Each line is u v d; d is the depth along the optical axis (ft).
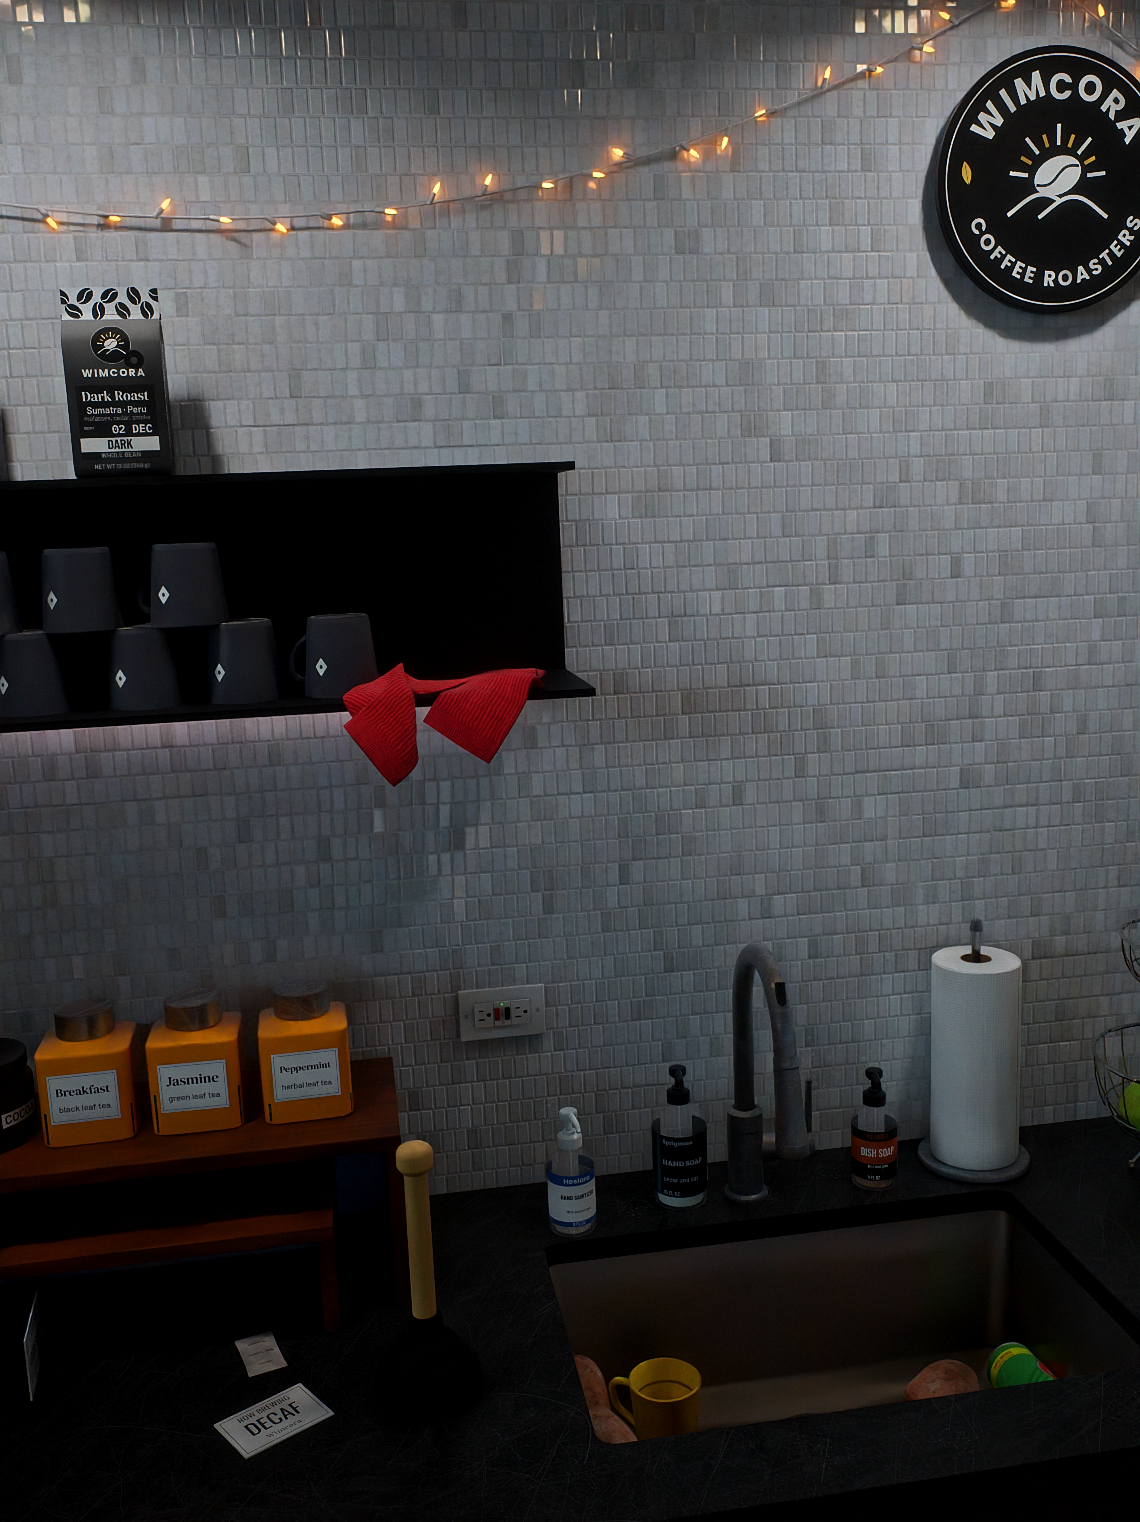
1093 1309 5.383
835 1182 6.161
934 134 5.757
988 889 6.392
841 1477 4.301
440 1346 4.725
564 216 5.572
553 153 5.523
